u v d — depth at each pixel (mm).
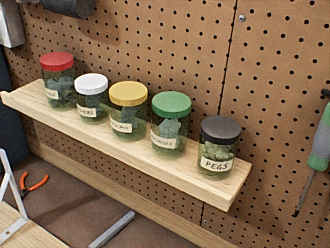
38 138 997
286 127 511
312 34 423
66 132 661
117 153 597
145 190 813
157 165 553
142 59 607
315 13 409
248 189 619
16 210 862
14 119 973
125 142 621
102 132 645
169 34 547
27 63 828
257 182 598
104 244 807
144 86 606
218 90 547
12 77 904
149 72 613
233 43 491
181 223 803
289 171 548
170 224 833
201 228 768
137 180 811
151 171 566
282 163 548
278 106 501
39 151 1046
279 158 546
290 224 604
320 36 419
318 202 546
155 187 783
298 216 584
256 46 473
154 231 844
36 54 787
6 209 864
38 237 796
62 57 668
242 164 579
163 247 806
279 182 570
